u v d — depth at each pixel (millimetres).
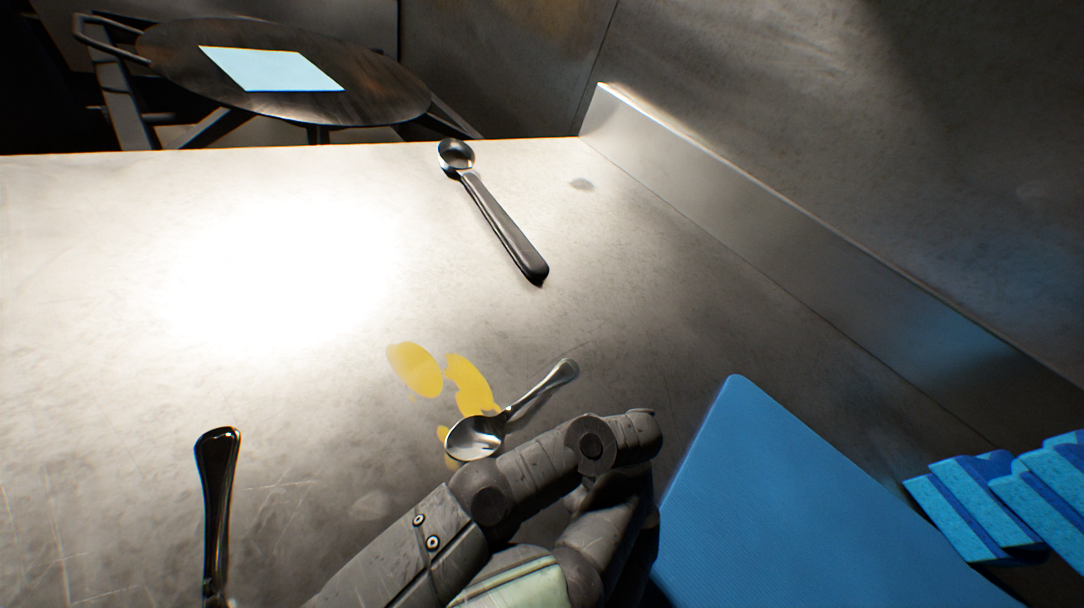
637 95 607
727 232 552
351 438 211
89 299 218
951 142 378
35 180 262
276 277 270
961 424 425
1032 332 381
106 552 152
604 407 282
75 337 202
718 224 558
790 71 453
